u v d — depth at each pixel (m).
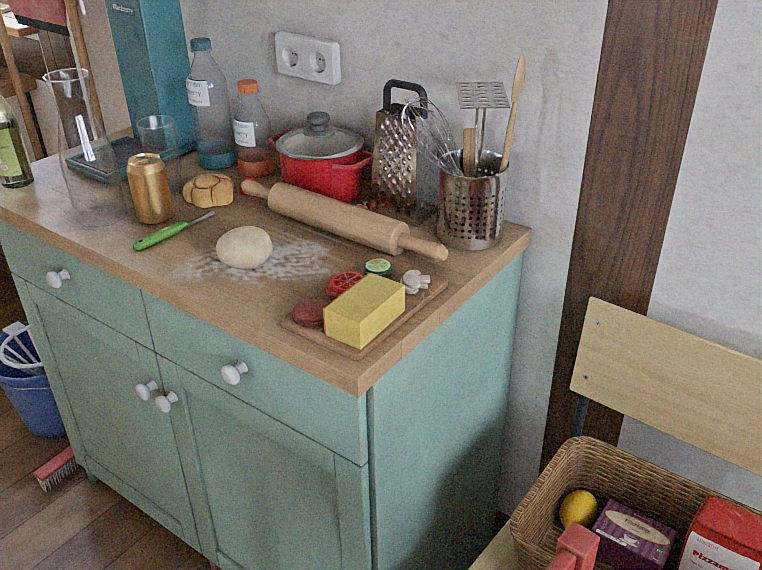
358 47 1.345
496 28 1.164
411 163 1.254
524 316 1.398
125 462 1.712
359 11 1.307
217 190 1.370
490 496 1.641
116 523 1.854
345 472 1.134
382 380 1.042
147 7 1.413
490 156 1.245
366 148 1.445
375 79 1.354
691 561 1.112
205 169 1.524
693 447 1.301
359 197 1.405
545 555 1.067
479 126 1.265
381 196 1.322
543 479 1.187
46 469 1.930
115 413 1.612
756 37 0.952
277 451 1.250
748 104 0.994
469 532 1.600
